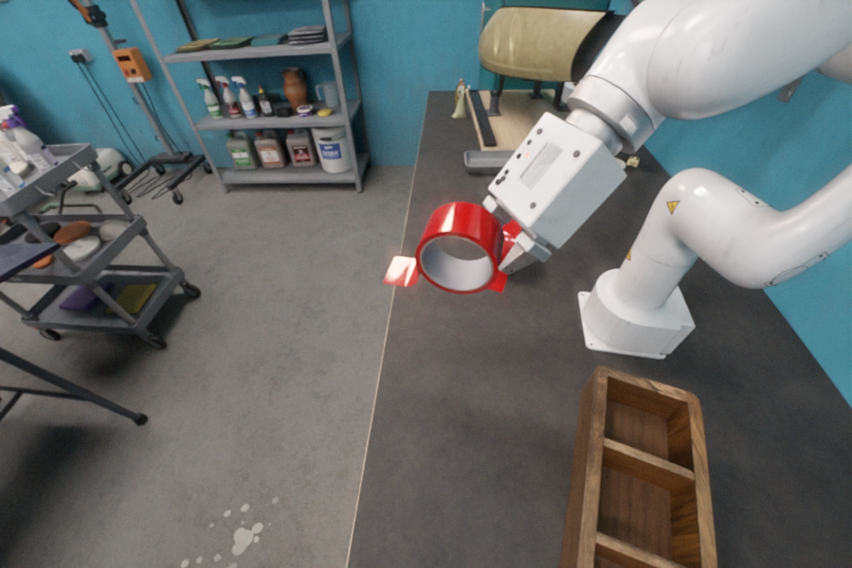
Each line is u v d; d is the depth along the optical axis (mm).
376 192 2607
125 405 1483
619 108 250
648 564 312
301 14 2144
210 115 2439
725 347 537
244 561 1085
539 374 523
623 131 256
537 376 521
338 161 2525
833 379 493
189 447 1349
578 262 689
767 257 305
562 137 282
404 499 415
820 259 295
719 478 409
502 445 454
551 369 528
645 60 229
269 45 2028
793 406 464
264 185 2767
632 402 464
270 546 1113
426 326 596
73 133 2886
